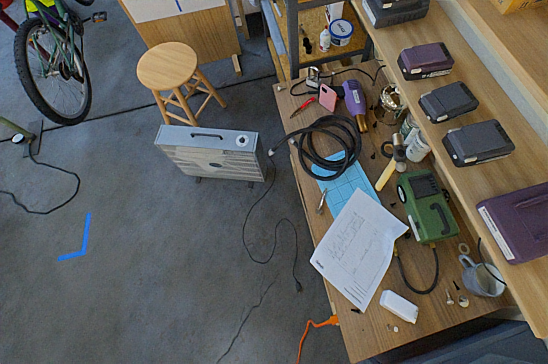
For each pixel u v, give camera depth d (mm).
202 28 2297
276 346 1704
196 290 1832
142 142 2293
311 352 1690
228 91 2504
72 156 2250
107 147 2279
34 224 2030
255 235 1968
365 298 1040
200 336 1730
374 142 1310
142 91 2514
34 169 2208
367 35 1495
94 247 1956
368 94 1429
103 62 2664
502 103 831
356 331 1000
